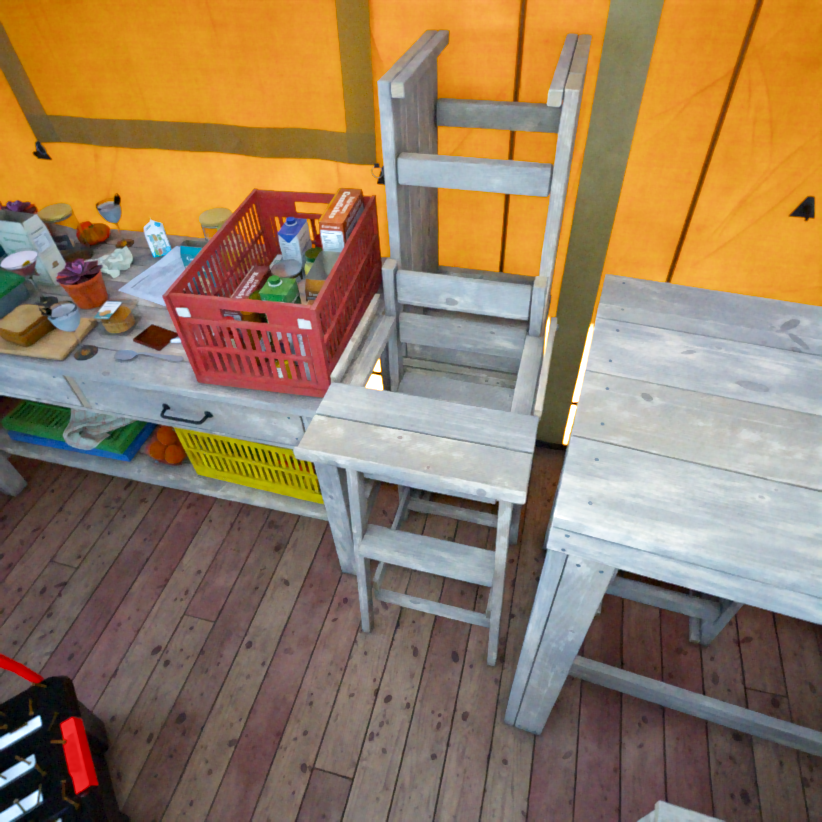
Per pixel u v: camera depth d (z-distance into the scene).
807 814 1.478
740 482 0.905
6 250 1.746
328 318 1.317
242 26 1.491
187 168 1.855
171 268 1.846
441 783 1.560
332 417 1.131
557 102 1.053
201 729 1.678
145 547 2.115
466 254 1.825
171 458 2.037
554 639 1.172
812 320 1.177
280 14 1.450
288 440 1.521
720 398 1.033
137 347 1.572
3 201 2.161
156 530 2.165
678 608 1.691
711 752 1.583
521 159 1.568
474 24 1.370
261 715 1.698
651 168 1.496
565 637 1.149
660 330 1.174
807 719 1.629
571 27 1.323
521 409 1.144
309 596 1.956
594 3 1.279
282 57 1.523
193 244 1.646
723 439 0.967
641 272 1.710
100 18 1.569
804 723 1.622
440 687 1.734
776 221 1.508
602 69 1.364
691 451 0.952
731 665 1.742
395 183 1.260
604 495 0.898
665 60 1.321
